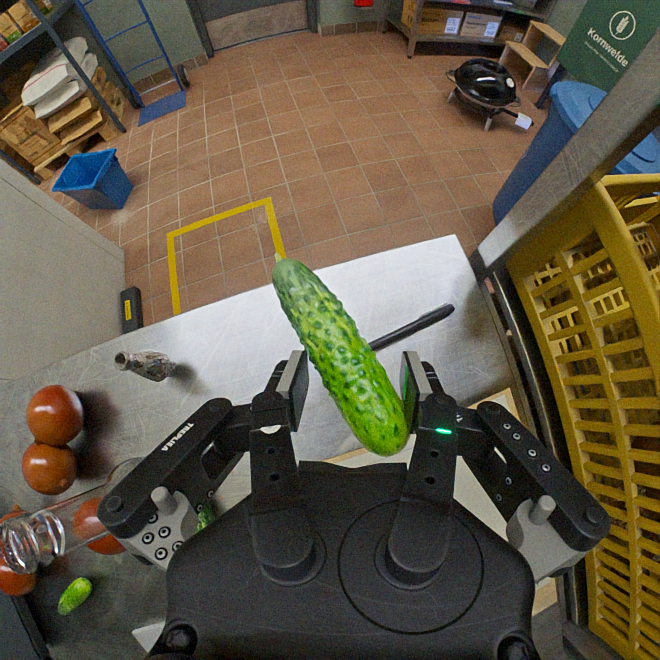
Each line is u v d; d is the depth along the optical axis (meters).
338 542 0.053
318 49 1.720
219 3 1.363
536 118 1.547
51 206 0.780
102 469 0.265
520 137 1.484
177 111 1.574
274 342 0.300
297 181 1.379
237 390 0.289
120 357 0.217
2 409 0.278
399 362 0.294
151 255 1.301
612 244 0.169
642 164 0.559
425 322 0.293
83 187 1.074
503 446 0.075
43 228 0.736
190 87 1.644
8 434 0.269
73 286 0.881
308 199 1.351
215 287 1.252
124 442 0.274
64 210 0.859
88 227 1.018
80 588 0.198
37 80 0.862
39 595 0.207
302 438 0.278
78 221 0.949
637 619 0.133
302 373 0.128
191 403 0.285
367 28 1.764
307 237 1.301
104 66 1.319
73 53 0.943
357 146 1.436
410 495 0.057
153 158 1.467
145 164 1.458
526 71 1.722
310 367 0.294
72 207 1.414
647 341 0.155
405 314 0.305
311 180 1.379
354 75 1.614
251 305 0.309
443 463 0.065
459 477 0.261
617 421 0.196
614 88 0.091
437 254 0.321
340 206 1.339
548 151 0.788
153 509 0.060
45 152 1.316
